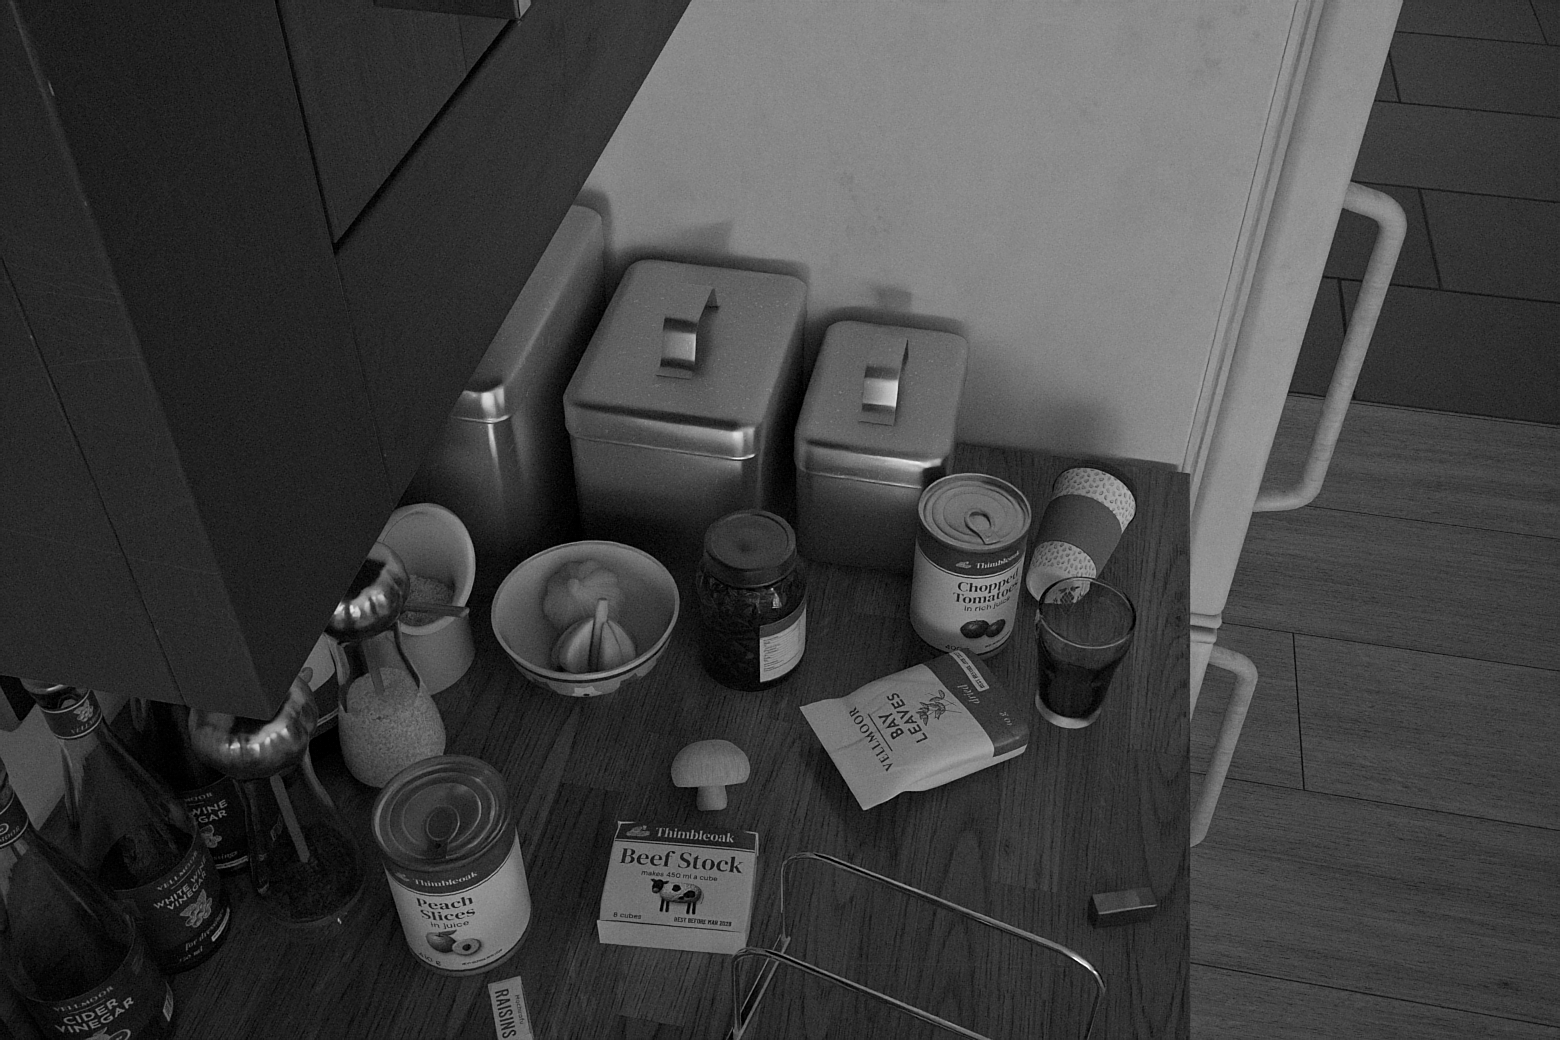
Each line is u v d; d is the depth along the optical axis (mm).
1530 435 2658
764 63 1039
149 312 276
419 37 375
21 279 268
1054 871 914
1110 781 965
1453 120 3520
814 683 1024
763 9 1013
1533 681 2231
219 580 316
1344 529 2474
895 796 955
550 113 481
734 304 1096
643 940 869
